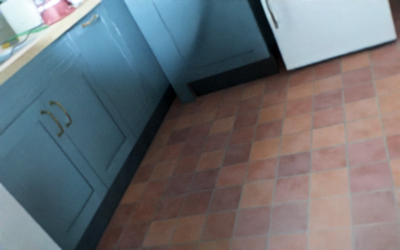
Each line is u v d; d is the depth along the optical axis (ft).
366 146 5.371
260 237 4.930
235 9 7.424
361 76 6.752
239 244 4.991
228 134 7.173
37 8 6.533
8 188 4.918
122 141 7.148
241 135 6.954
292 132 6.358
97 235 6.364
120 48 7.691
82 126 6.340
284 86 7.653
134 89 7.845
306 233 4.670
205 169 6.620
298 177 5.476
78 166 6.038
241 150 6.591
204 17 7.671
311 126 6.268
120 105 7.288
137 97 7.875
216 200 5.862
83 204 5.993
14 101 5.311
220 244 5.135
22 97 5.441
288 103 7.102
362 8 6.813
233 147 6.767
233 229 5.246
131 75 7.862
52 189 5.546
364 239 4.266
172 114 8.920
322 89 6.970
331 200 4.897
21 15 7.017
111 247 6.098
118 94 7.353
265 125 6.867
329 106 6.474
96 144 6.533
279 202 5.260
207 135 7.480
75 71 6.442
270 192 5.485
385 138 5.335
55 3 6.487
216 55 8.093
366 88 6.417
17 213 4.907
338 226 4.548
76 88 6.412
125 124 7.293
